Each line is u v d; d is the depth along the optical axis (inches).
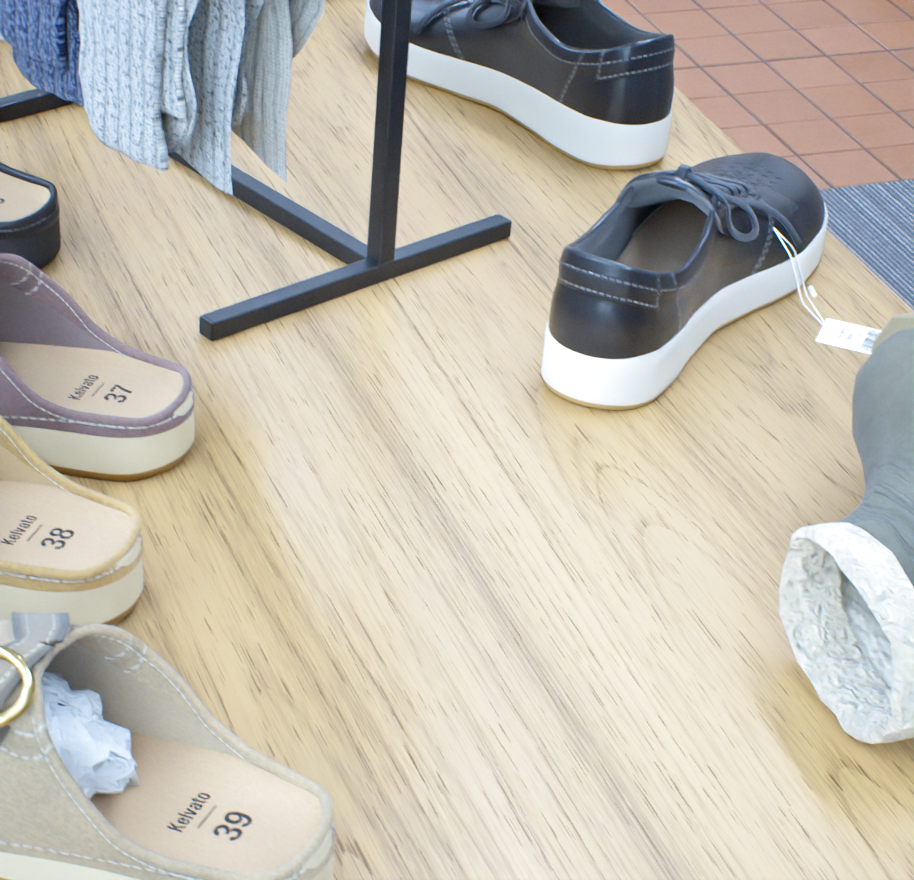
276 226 56.92
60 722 37.19
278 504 46.99
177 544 45.61
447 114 62.97
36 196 54.65
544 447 49.43
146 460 47.07
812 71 147.52
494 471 48.53
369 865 38.45
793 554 43.19
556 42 60.44
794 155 137.07
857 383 47.26
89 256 55.03
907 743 42.03
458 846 38.98
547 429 50.04
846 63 148.97
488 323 53.67
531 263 56.24
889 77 147.59
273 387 50.71
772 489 48.69
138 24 48.59
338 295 54.13
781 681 43.29
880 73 148.02
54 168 58.71
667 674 43.23
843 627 43.37
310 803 37.56
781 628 44.66
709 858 39.14
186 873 35.91
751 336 54.01
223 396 50.26
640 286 49.33
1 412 46.77
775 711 42.54
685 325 51.54
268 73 50.58
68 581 42.11
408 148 61.06
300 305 53.44
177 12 48.05
